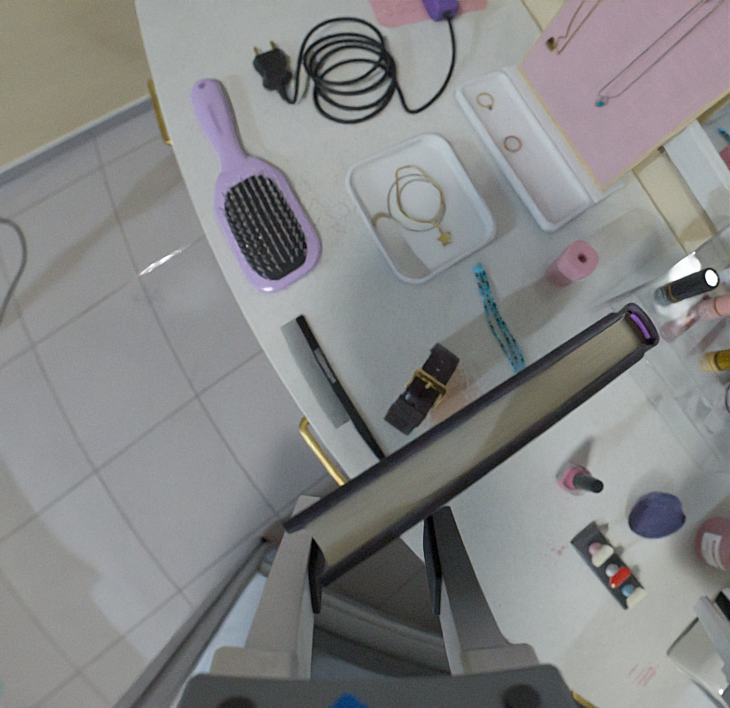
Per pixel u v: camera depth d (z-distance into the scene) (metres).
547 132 0.504
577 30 0.432
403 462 0.088
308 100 0.355
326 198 0.351
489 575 0.343
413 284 0.385
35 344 0.401
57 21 0.331
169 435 0.571
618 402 0.481
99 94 0.504
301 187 0.338
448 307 0.401
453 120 0.452
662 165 0.555
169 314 0.635
